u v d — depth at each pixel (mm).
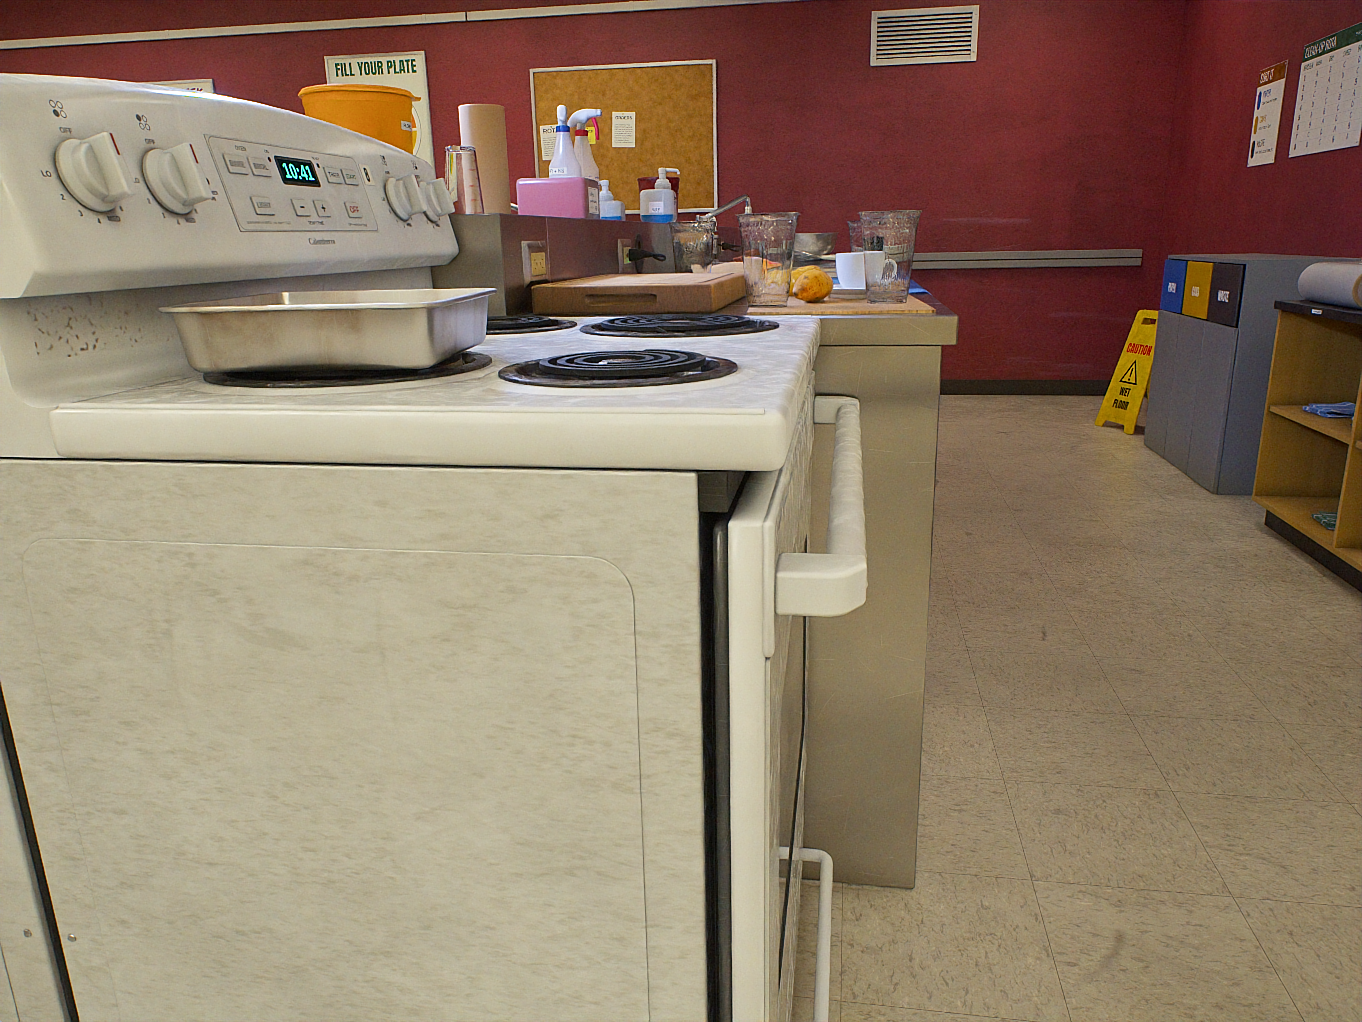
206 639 726
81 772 781
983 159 5877
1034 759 1933
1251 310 3611
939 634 2544
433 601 686
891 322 1320
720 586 663
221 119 900
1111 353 6058
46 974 852
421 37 6221
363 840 753
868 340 1331
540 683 690
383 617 696
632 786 700
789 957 1071
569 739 698
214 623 721
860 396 1355
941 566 3061
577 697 688
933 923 1481
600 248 1921
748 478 751
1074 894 1539
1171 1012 1303
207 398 718
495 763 714
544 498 652
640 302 1437
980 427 5216
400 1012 795
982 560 3108
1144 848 1649
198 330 748
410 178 1199
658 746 689
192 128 856
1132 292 5943
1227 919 1476
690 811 699
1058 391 6168
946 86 5802
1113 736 2015
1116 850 1645
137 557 716
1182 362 4192
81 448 699
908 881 1551
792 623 1336
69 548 724
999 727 2061
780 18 5849
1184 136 5452
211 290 915
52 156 695
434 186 1287
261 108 974
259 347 752
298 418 665
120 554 718
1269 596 2756
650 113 6104
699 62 5969
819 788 1532
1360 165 3553
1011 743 1996
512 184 6380
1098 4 5558
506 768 714
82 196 705
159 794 774
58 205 690
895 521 1395
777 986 852
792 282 1690
